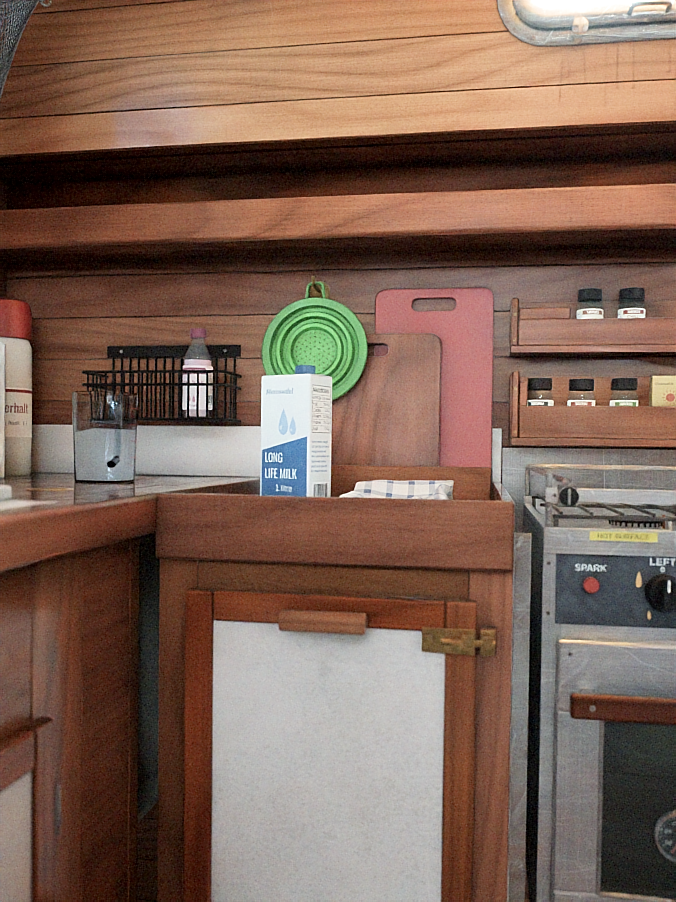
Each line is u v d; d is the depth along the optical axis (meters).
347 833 0.979
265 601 0.987
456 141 1.408
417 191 1.529
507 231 1.351
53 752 0.785
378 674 0.970
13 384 1.507
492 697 0.963
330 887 0.983
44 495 0.961
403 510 0.962
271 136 1.410
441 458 1.503
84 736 0.891
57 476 1.500
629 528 1.049
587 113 1.322
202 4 1.428
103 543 0.875
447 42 1.358
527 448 1.501
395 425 1.494
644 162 1.460
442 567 0.956
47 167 1.559
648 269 1.465
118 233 1.459
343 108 1.389
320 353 1.523
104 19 1.459
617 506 1.179
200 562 1.022
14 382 1.509
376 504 0.967
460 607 0.948
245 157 1.495
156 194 1.614
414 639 0.963
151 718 1.208
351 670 0.976
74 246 1.508
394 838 0.969
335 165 1.532
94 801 0.917
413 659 0.963
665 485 1.461
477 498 1.430
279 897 0.994
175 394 1.617
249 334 1.590
